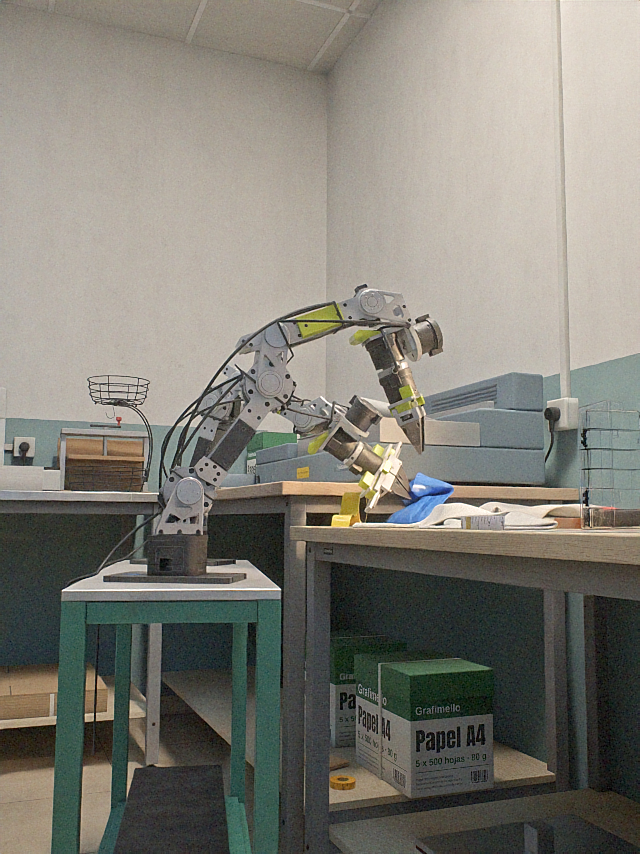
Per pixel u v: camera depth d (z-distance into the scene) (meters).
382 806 1.890
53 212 3.481
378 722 2.036
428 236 2.994
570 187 2.250
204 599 1.194
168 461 3.557
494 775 2.054
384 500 1.970
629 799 1.882
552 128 2.337
